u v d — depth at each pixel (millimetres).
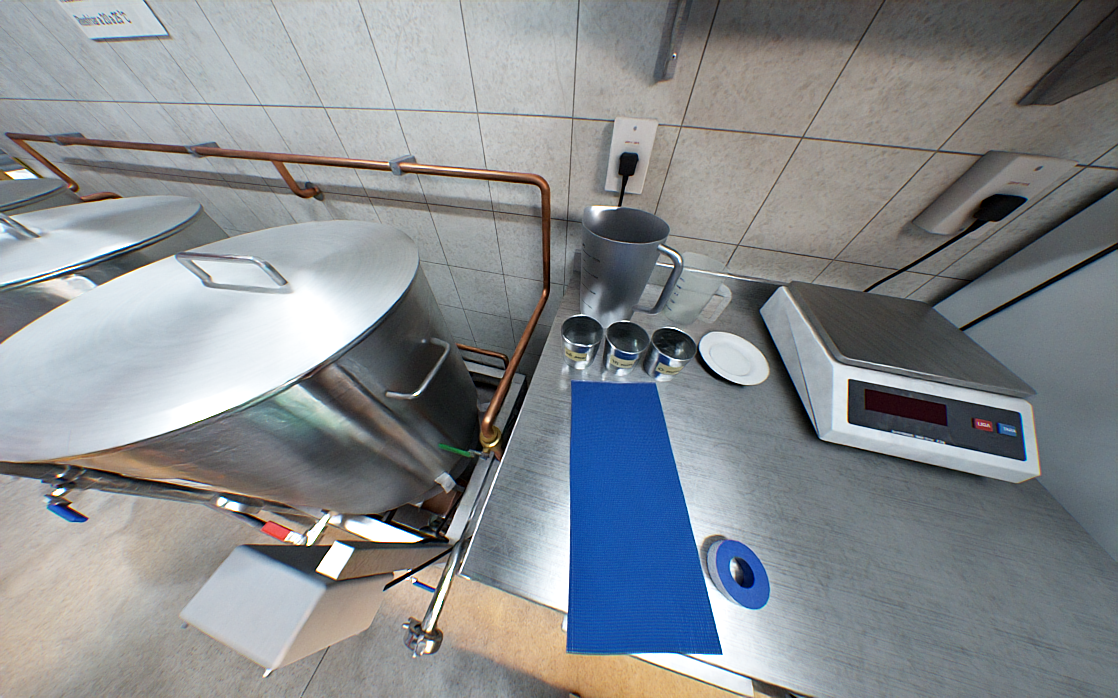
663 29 344
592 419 372
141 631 716
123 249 446
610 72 394
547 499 301
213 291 339
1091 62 267
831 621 233
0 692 625
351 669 691
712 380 429
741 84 367
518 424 366
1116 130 305
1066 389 337
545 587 246
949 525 288
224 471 288
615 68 389
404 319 386
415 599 798
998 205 343
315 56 471
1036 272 381
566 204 568
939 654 218
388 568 342
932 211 401
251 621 221
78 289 415
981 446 306
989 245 423
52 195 657
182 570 814
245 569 245
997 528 286
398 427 435
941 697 201
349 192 688
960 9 277
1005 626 230
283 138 615
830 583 252
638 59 375
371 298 351
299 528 912
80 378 243
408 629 379
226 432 252
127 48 542
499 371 921
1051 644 222
